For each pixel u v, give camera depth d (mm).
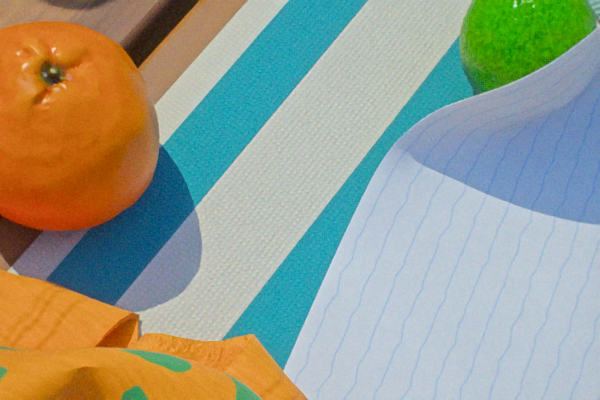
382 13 464
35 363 335
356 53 456
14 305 394
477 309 421
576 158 448
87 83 383
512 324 420
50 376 331
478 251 430
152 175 405
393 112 448
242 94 444
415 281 423
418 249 427
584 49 409
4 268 412
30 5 451
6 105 380
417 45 460
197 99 442
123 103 388
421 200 433
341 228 428
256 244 422
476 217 434
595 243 435
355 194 434
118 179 390
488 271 427
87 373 339
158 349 391
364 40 458
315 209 430
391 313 417
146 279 414
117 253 416
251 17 457
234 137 437
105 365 341
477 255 429
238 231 424
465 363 413
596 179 445
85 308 398
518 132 445
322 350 410
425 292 422
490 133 441
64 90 380
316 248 424
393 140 443
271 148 437
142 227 421
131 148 389
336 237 426
